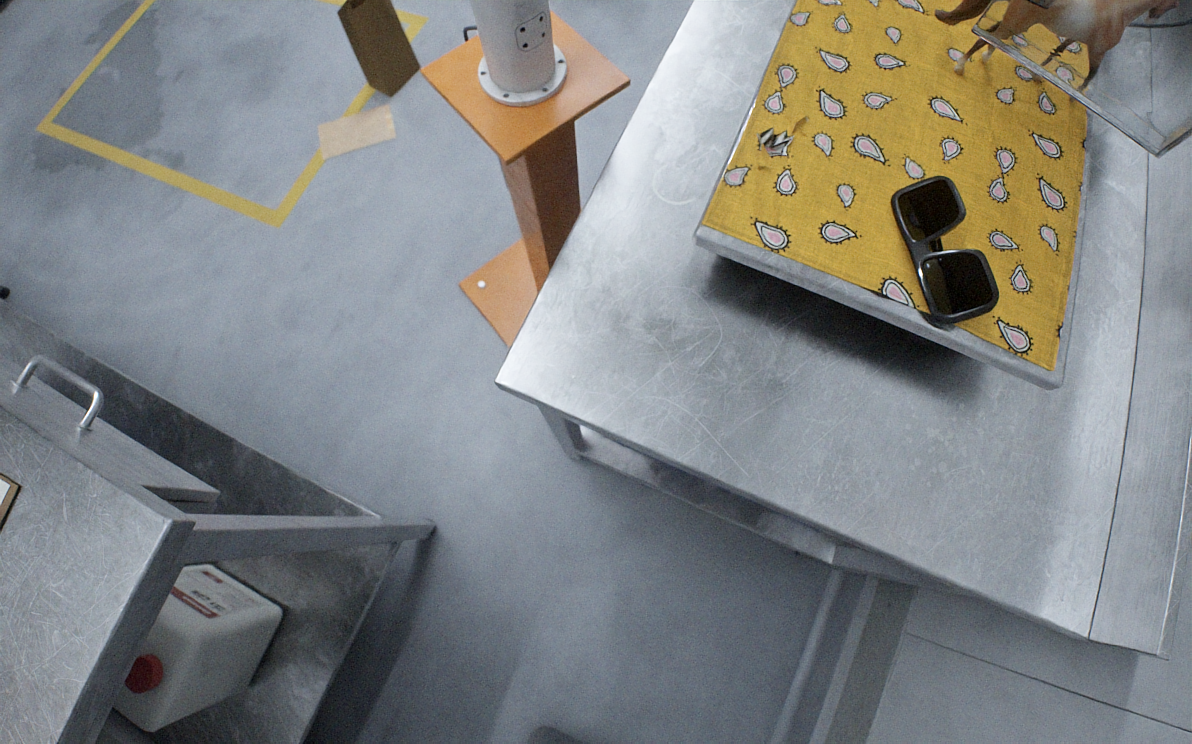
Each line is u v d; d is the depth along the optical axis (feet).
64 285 5.056
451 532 4.259
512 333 4.664
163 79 5.779
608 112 5.336
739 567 4.105
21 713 1.301
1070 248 1.660
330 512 3.609
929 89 1.852
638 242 1.991
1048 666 1.923
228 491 3.673
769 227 1.713
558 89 2.303
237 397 4.641
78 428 1.825
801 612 3.993
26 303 5.022
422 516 4.301
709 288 1.929
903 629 2.962
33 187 5.447
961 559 1.639
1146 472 1.579
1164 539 1.422
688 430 1.791
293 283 4.932
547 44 2.116
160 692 2.512
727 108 2.151
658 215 2.020
